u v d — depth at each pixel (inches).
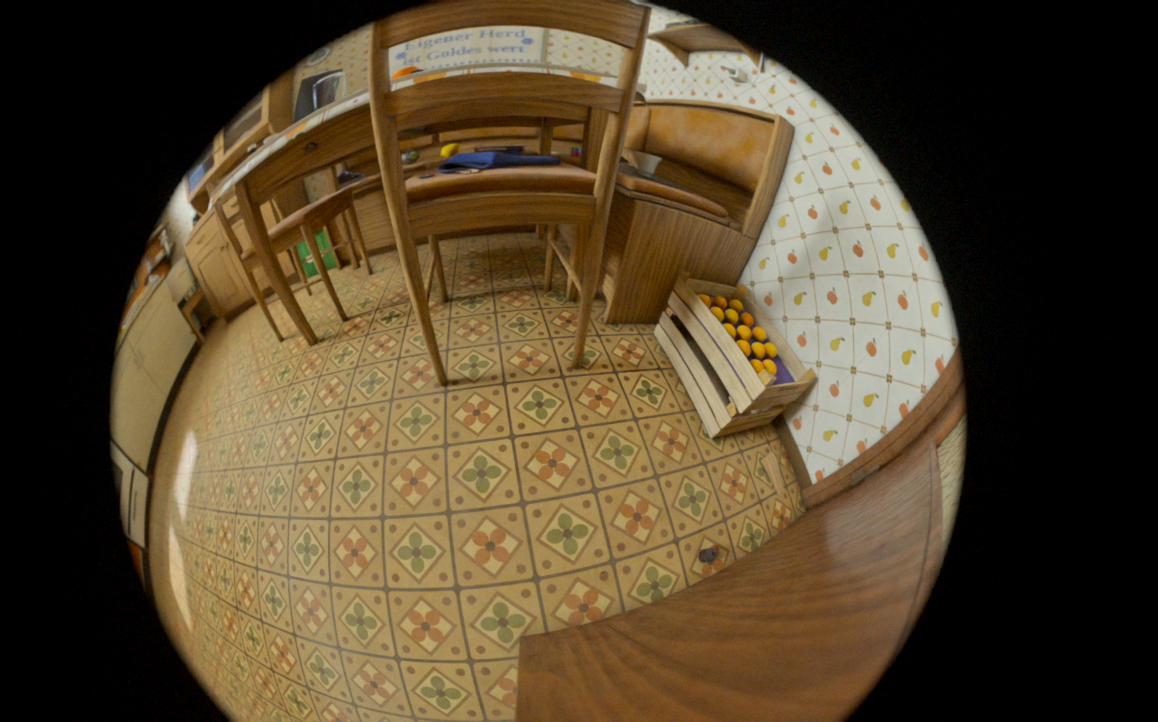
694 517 19.83
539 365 27.58
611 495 20.82
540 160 15.33
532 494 20.64
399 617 14.66
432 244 25.38
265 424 21.88
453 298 33.65
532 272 38.00
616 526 19.50
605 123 13.60
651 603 15.68
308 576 14.74
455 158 14.45
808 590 5.11
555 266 39.52
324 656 11.04
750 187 15.94
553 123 21.96
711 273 25.68
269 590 12.66
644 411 25.27
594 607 16.19
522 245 43.91
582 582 17.21
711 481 21.59
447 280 36.35
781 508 19.86
